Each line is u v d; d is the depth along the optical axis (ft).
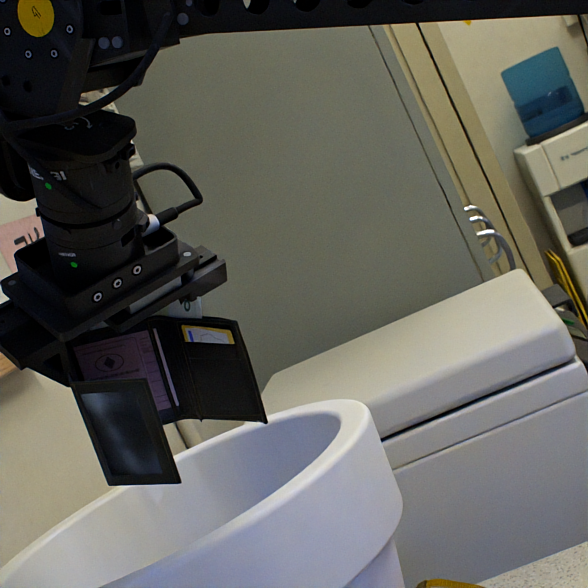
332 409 2.510
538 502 3.702
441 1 1.556
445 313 4.644
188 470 2.812
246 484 2.801
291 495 1.995
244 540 1.940
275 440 2.735
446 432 3.695
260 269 5.453
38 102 1.828
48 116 1.797
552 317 3.670
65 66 1.780
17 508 2.975
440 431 3.696
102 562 2.702
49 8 1.757
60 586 2.584
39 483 3.159
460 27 11.695
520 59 11.685
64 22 1.753
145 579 1.907
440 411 3.691
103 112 1.982
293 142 5.324
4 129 1.848
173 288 2.198
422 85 10.365
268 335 5.508
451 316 4.512
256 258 5.445
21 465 3.102
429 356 3.938
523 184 11.913
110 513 2.747
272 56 5.262
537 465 3.680
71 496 3.320
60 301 2.041
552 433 3.655
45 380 3.501
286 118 5.307
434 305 4.973
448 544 3.763
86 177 1.919
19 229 3.823
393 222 5.339
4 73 1.841
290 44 5.243
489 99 11.794
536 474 3.686
